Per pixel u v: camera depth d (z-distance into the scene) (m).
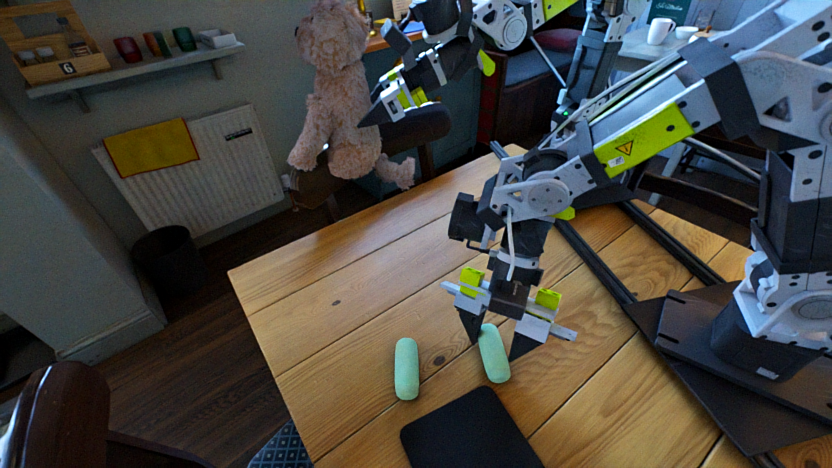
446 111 0.999
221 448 1.173
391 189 2.261
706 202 1.024
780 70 0.268
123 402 1.310
